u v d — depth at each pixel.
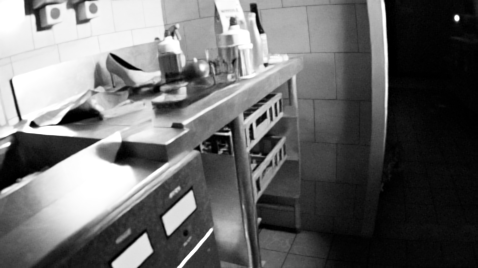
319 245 1.408
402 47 4.828
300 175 1.406
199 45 1.409
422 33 4.539
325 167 1.362
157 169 0.430
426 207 1.495
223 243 1.028
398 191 1.715
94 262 0.297
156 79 0.848
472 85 2.390
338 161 1.323
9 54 0.738
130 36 1.252
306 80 1.252
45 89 0.872
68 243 0.282
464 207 1.388
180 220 0.452
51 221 0.313
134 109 0.671
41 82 0.853
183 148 0.481
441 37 4.380
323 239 1.445
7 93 0.751
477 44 2.055
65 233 0.289
